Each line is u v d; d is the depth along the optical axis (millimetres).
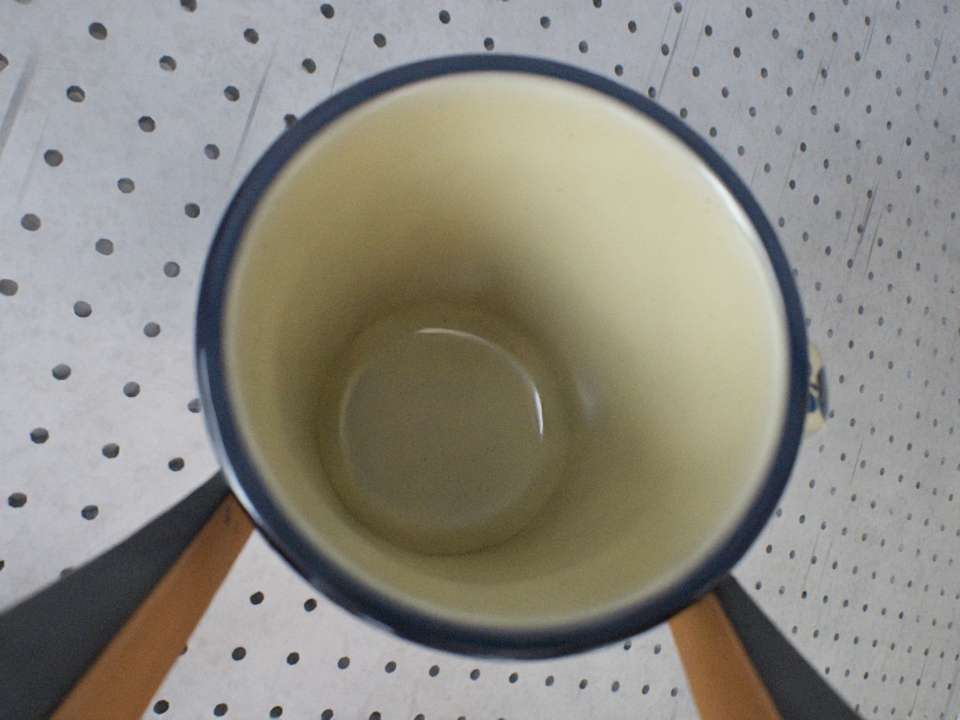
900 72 508
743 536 95
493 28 353
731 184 107
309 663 340
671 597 91
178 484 304
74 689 64
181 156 292
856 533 537
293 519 87
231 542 102
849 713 78
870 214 508
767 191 456
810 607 519
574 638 88
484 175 125
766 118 449
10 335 270
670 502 111
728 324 113
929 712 612
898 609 574
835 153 483
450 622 87
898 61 506
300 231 107
